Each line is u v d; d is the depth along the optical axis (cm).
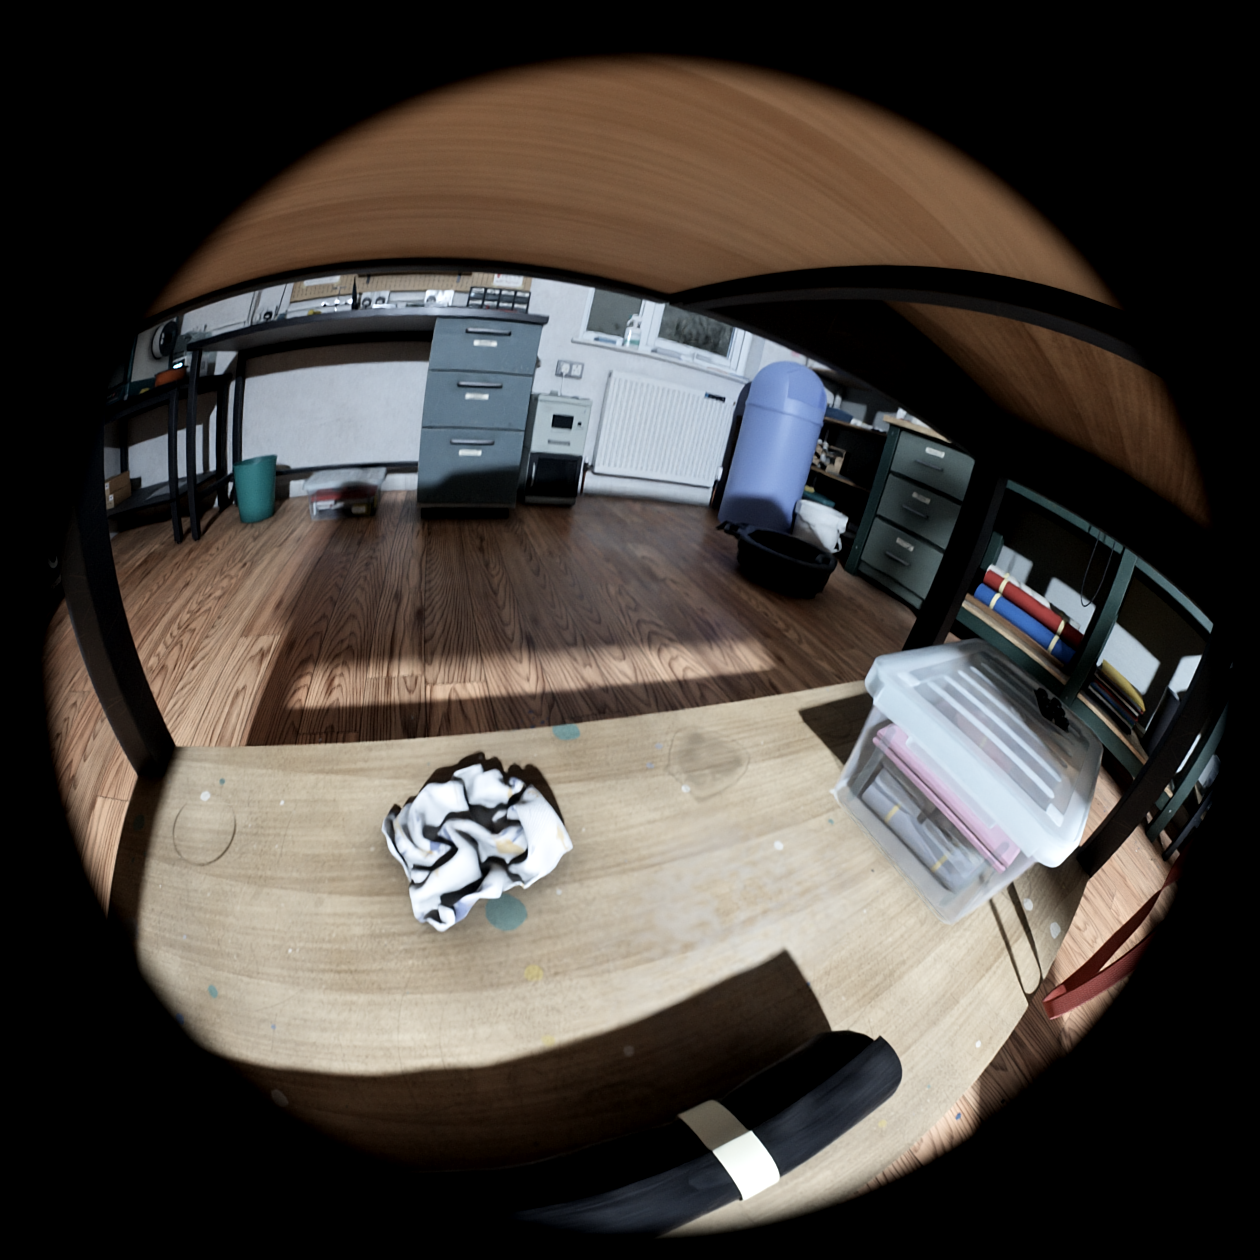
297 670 78.2
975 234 5.7
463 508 177.6
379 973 21.6
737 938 30.6
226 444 143.6
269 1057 10.9
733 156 7.0
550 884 32.6
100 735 37.8
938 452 163.4
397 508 179.2
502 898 30.4
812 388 208.6
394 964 22.7
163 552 105.5
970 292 9.0
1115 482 32.2
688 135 6.2
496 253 19.8
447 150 6.5
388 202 9.7
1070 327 6.1
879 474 197.2
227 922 18.4
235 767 31.1
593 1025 22.7
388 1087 13.9
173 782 25.5
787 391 200.5
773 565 163.8
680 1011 24.5
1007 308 8.1
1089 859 34.7
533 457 198.4
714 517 262.7
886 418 183.0
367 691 79.3
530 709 86.5
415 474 206.5
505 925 28.4
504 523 180.9
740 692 105.9
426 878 28.3
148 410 95.2
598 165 8.7
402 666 88.6
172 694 57.9
